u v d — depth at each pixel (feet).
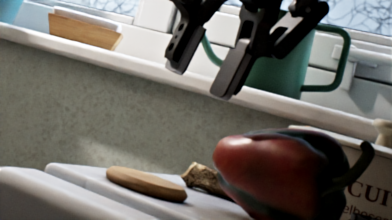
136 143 3.421
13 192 1.486
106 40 3.813
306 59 3.260
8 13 4.265
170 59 1.711
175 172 3.282
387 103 3.360
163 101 3.397
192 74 3.234
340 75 3.180
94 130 3.561
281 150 1.599
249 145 1.657
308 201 1.540
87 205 1.406
